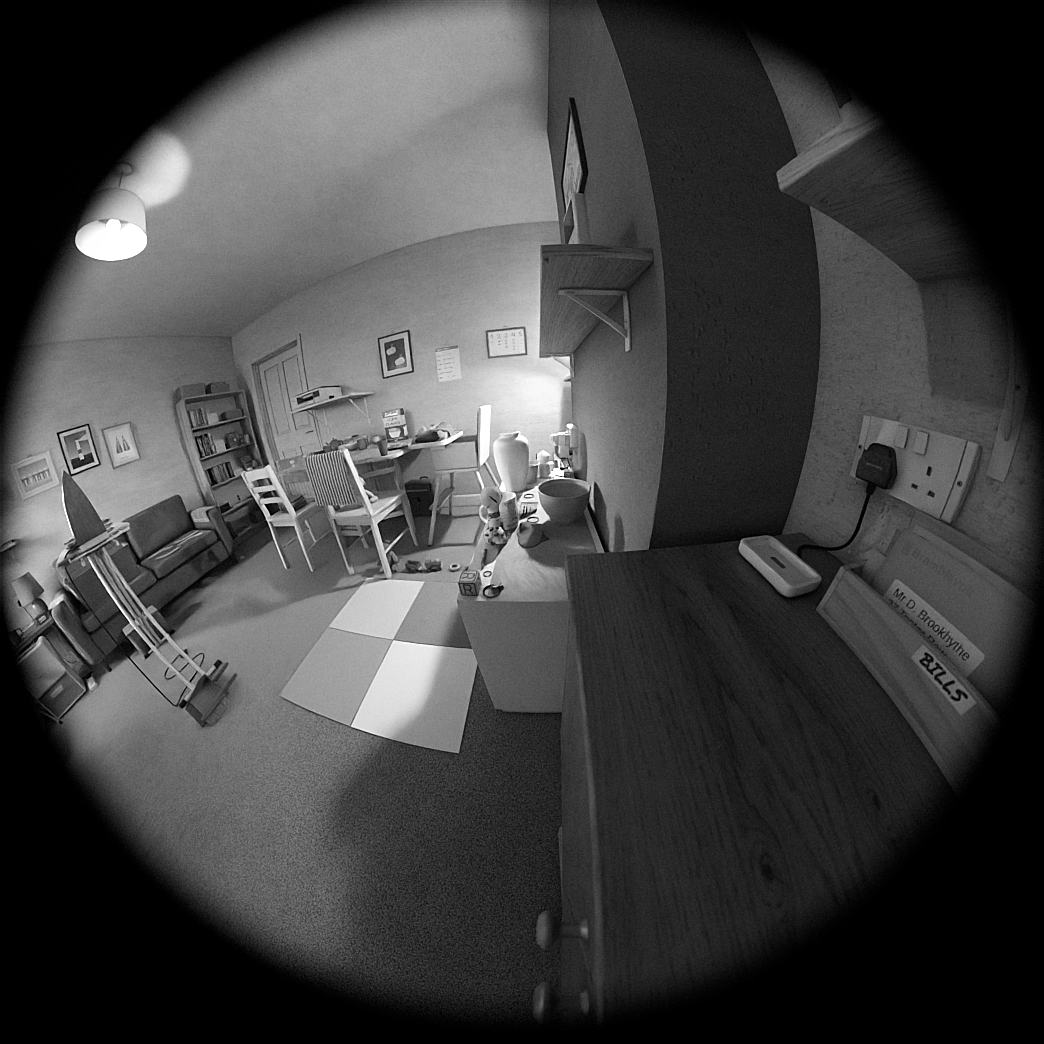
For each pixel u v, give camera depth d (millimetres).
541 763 582
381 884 211
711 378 265
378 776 508
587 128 228
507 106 402
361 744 598
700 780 85
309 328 1786
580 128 254
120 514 749
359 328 1817
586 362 749
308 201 671
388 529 2151
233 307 1271
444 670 921
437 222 1276
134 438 851
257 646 899
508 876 277
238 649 847
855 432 188
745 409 275
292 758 478
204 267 649
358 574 1548
